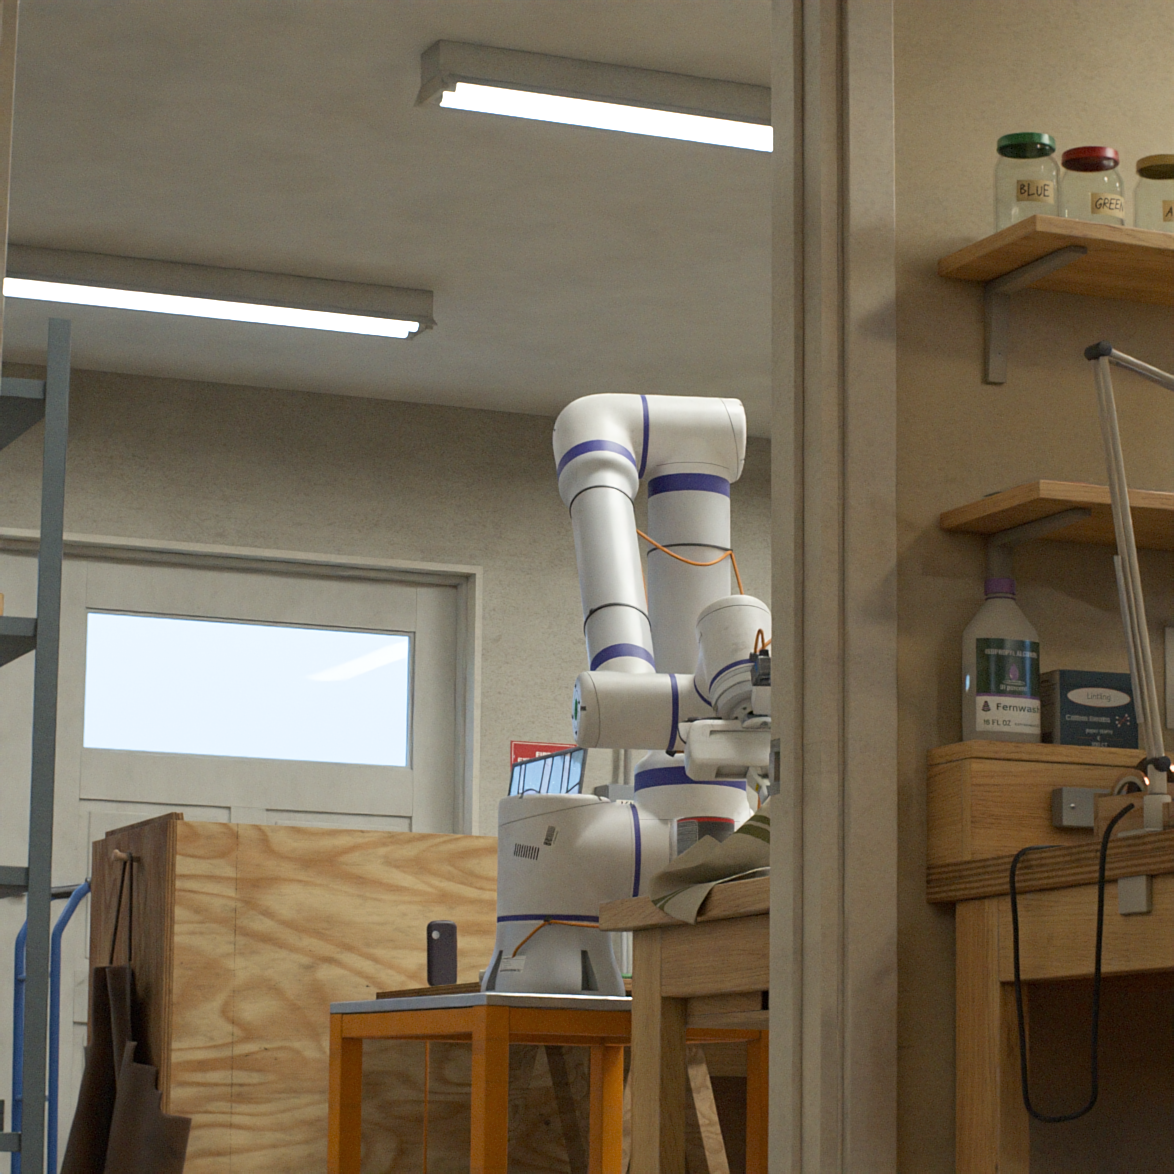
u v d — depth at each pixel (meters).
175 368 9.112
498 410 9.595
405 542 9.429
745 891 4.007
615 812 4.673
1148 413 3.758
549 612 9.571
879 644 3.564
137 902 6.263
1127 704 3.603
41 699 5.130
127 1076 6.094
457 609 9.576
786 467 3.633
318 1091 6.157
